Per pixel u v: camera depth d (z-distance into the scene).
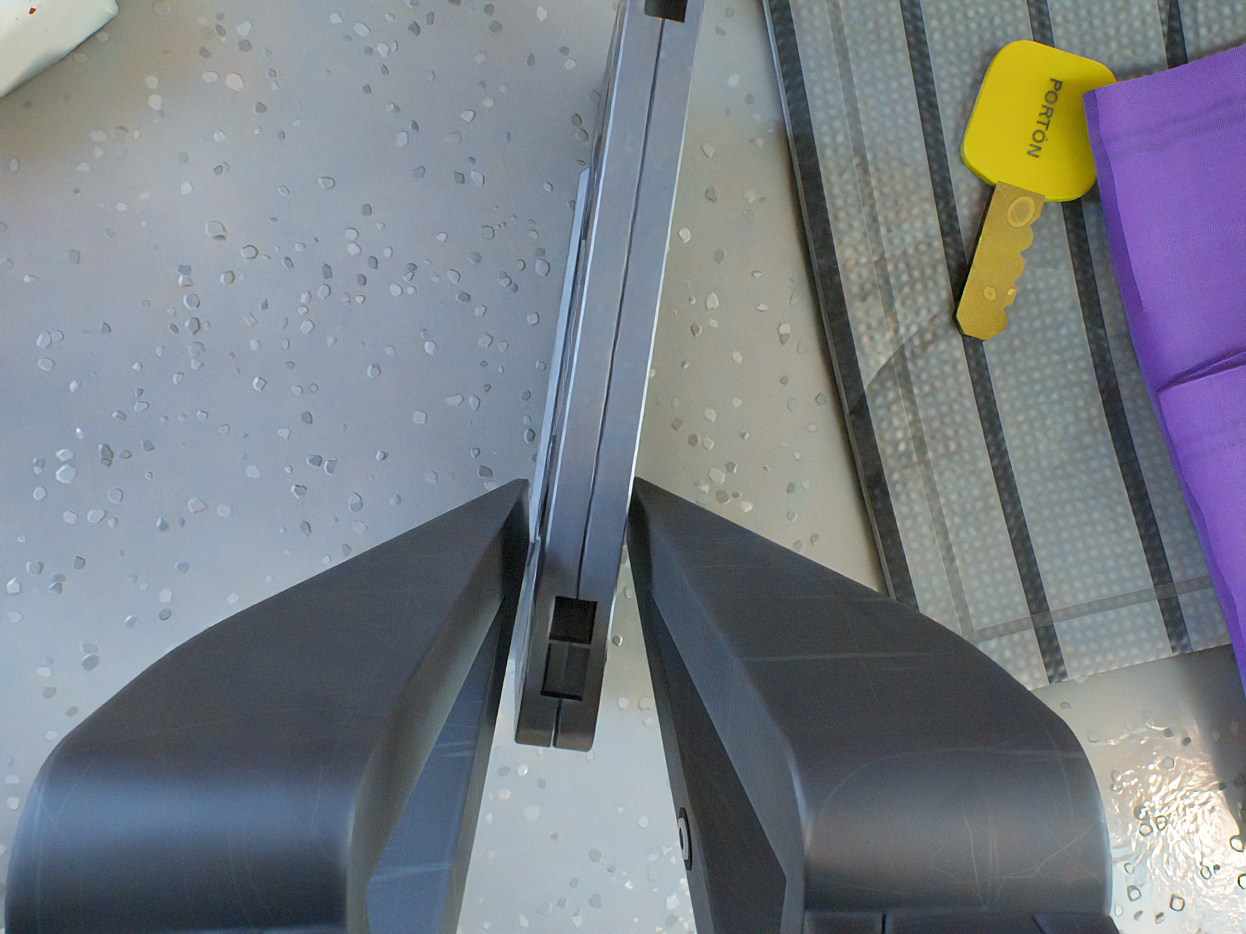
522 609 0.187
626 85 0.126
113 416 0.181
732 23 0.193
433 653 0.090
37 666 0.179
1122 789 0.197
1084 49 0.198
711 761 0.115
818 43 0.192
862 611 0.095
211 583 0.182
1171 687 0.198
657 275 0.126
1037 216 0.193
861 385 0.191
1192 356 0.193
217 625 0.091
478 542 0.115
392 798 0.079
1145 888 0.197
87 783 0.070
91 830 0.069
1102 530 0.194
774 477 0.192
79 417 0.180
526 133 0.189
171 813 0.069
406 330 0.186
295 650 0.087
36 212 0.181
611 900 0.187
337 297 0.185
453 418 0.186
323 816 0.069
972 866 0.071
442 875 0.105
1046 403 0.195
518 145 0.189
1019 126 0.193
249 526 0.182
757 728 0.080
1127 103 0.190
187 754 0.071
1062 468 0.194
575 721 0.124
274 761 0.071
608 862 0.187
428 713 0.089
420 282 0.187
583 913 0.186
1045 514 0.194
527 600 0.165
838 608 0.096
